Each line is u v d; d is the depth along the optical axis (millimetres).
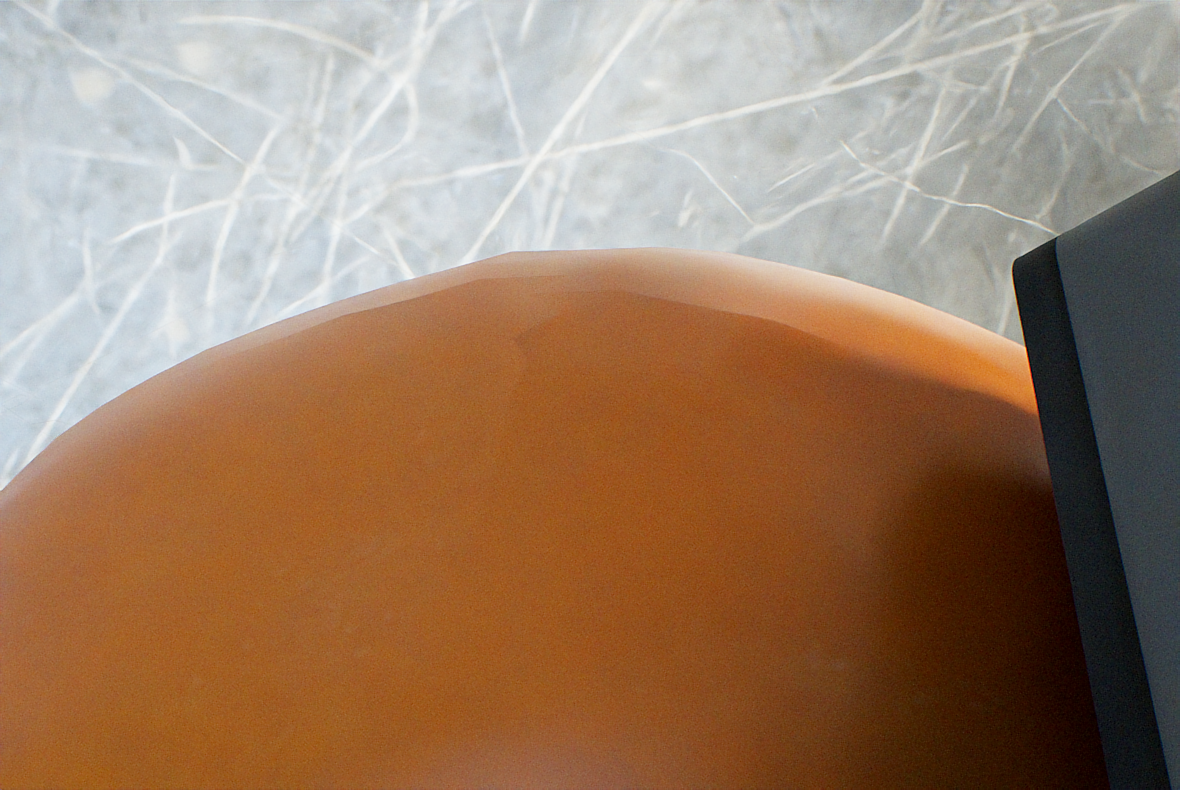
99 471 114
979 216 484
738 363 107
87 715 105
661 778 97
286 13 435
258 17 435
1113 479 91
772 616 100
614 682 99
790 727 98
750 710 98
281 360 114
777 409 105
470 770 98
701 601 100
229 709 102
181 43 435
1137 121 479
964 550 102
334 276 465
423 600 102
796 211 476
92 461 115
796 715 98
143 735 103
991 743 99
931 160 475
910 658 99
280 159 450
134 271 457
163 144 444
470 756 99
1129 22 467
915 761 98
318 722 101
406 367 109
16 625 110
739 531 102
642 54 452
